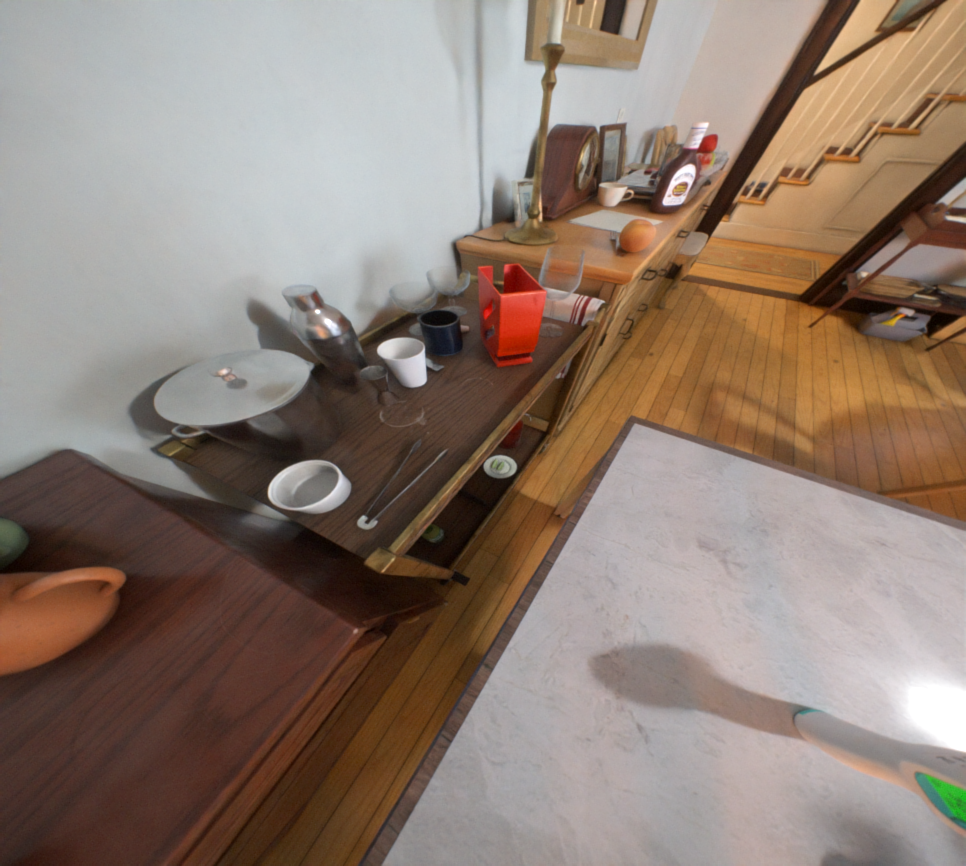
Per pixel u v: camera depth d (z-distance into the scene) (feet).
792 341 6.677
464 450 1.630
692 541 1.359
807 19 4.781
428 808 0.852
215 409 1.146
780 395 5.513
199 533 1.077
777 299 7.971
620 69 3.580
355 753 2.530
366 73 1.566
